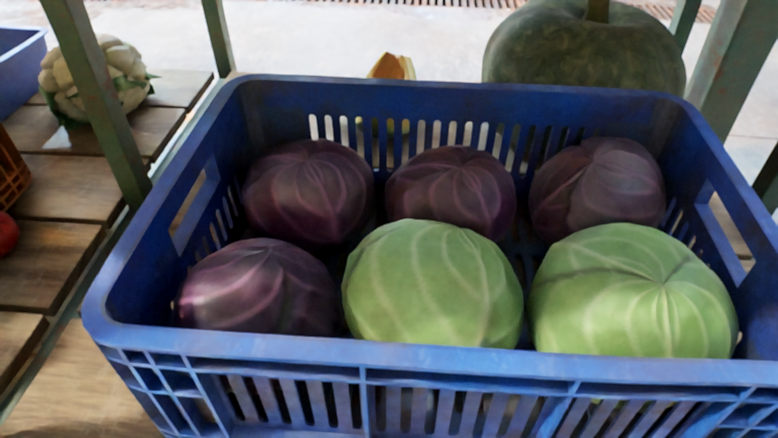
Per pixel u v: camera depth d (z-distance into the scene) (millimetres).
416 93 555
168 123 796
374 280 387
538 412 433
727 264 436
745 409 331
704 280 363
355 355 300
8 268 564
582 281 379
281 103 575
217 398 359
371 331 389
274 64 1318
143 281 377
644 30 623
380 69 786
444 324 370
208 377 342
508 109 561
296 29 1490
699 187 487
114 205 649
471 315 377
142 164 652
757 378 289
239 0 1671
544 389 308
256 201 501
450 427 423
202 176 696
